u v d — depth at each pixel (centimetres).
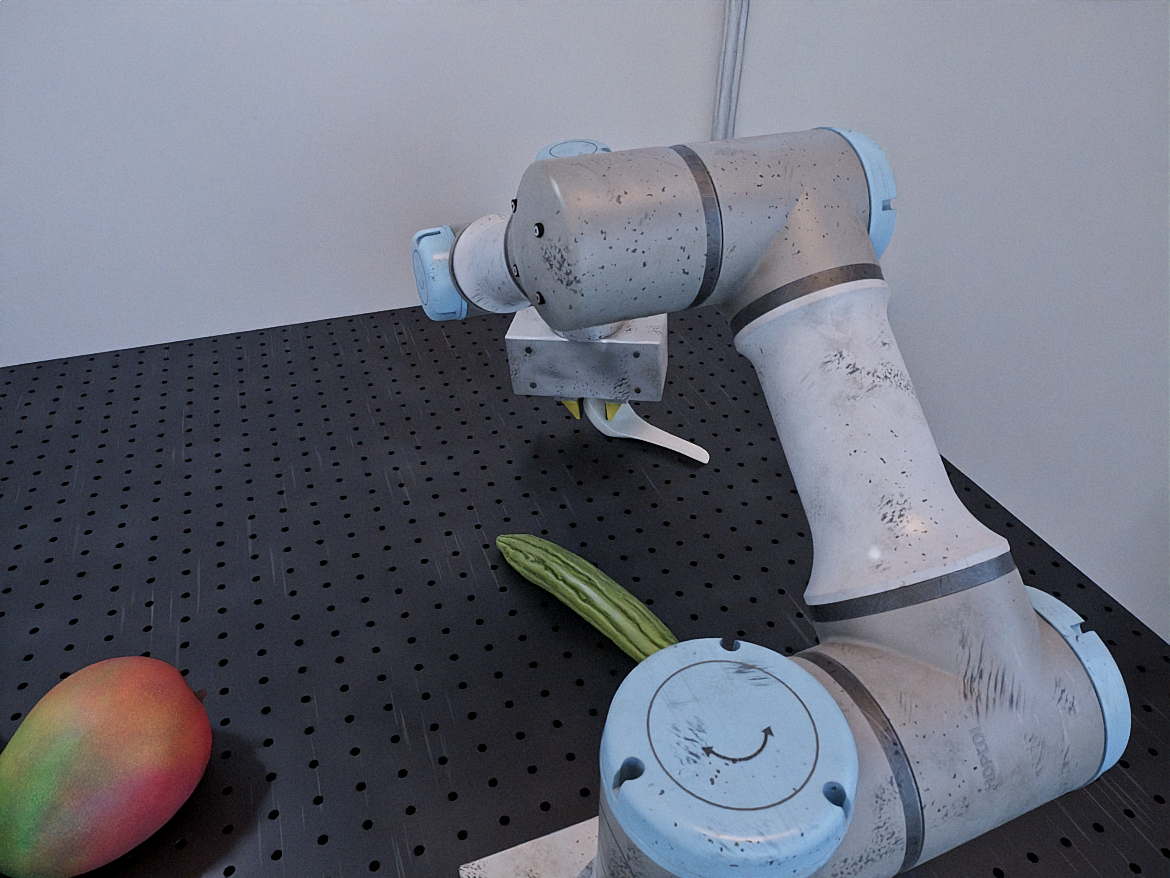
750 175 35.3
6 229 79.9
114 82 76.4
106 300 87.0
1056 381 63.8
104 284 86.0
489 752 51.2
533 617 60.2
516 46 87.5
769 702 29.3
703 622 60.1
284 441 77.2
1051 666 32.3
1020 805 31.6
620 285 34.1
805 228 35.7
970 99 66.1
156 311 89.5
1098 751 32.4
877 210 37.5
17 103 74.6
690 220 34.2
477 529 67.8
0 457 74.4
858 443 34.6
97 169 79.9
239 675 55.5
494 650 57.7
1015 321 66.3
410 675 55.8
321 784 49.2
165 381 85.5
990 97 64.3
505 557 63.6
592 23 89.0
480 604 61.1
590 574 58.6
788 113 89.3
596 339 70.4
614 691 55.1
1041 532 68.1
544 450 76.9
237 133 82.5
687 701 29.2
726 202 34.7
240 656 56.8
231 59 78.7
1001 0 61.6
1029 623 32.8
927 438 35.4
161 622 59.1
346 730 52.2
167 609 60.1
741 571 64.5
